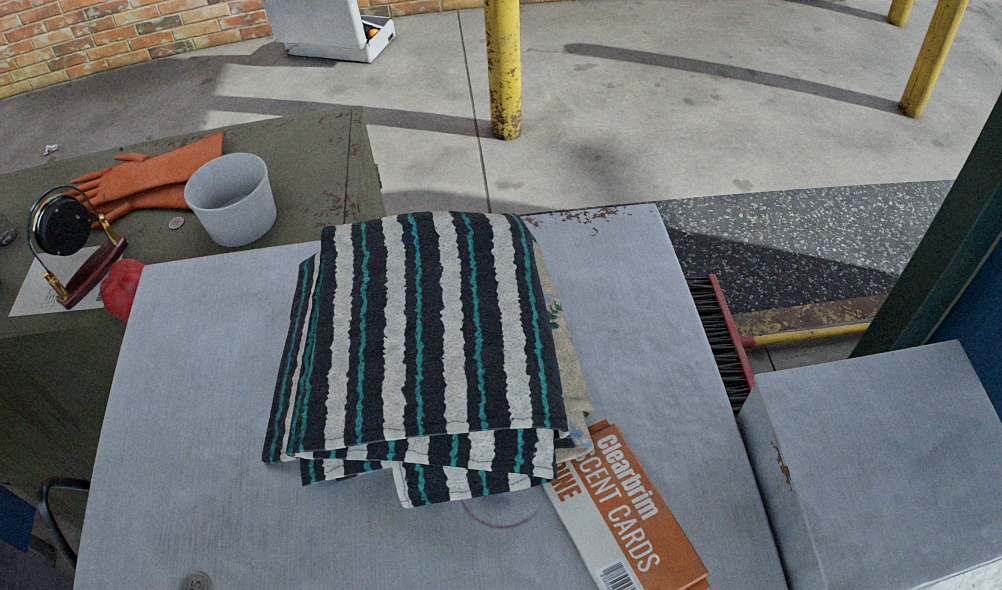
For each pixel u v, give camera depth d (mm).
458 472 406
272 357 493
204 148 972
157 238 886
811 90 2516
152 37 2867
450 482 406
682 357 476
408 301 450
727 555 382
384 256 475
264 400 470
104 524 408
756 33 2819
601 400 457
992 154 474
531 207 2119
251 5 2838
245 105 2606
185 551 397
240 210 813
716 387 458
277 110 2561
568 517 399
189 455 442
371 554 396
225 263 558
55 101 2831
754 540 386
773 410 387
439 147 2338
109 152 1039
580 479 414
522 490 419
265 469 435
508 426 390
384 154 2330
